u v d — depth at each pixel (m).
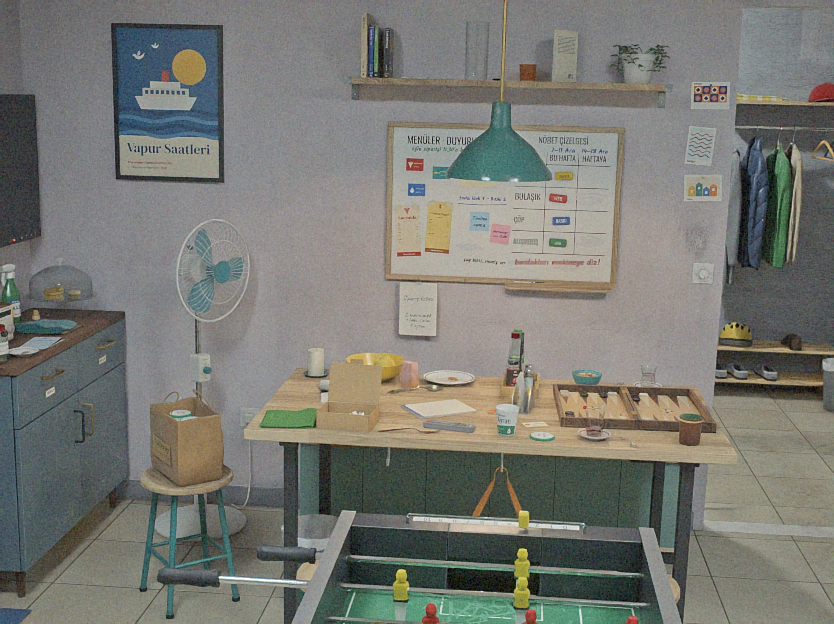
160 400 4.764
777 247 6.396
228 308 4.658
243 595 3.949
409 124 4.423
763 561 4.359
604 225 4.440
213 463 3.773
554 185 4.427
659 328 4.512
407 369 3.890
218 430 3.761
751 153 6.468
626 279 4.486
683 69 4.308
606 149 4.382
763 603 3.991
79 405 4.220
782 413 6.465
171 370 4.733
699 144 4.356
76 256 4.673
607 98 4.355
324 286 4.603
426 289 4.517
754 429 6.132
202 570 2.220
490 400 3.795
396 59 4.399
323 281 4.599
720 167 4.368
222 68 4.455
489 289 4.543
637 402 3.790
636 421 3.486
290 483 3.493
